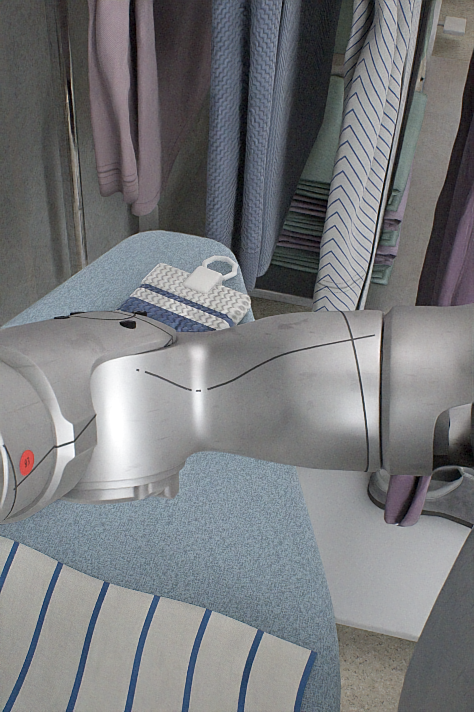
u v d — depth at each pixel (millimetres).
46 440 321
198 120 2124
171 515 591
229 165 875
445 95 2245
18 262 1250
